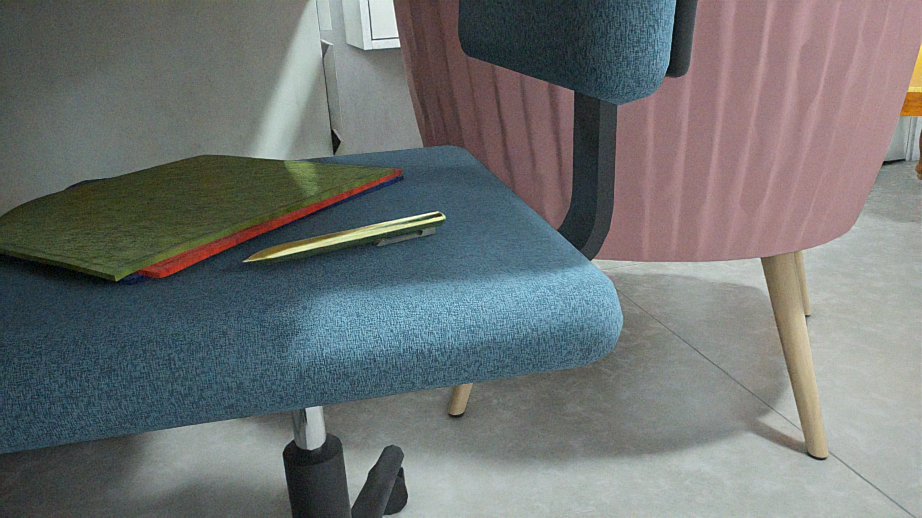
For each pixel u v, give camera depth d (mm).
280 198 573
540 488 996
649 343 1375
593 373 1282
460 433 1131
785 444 1056
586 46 406
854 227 1922
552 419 1153
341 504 657
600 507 953
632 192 885
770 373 1246
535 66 504
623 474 1014
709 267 1717
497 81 883
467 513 957
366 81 1992
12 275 473
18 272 478
